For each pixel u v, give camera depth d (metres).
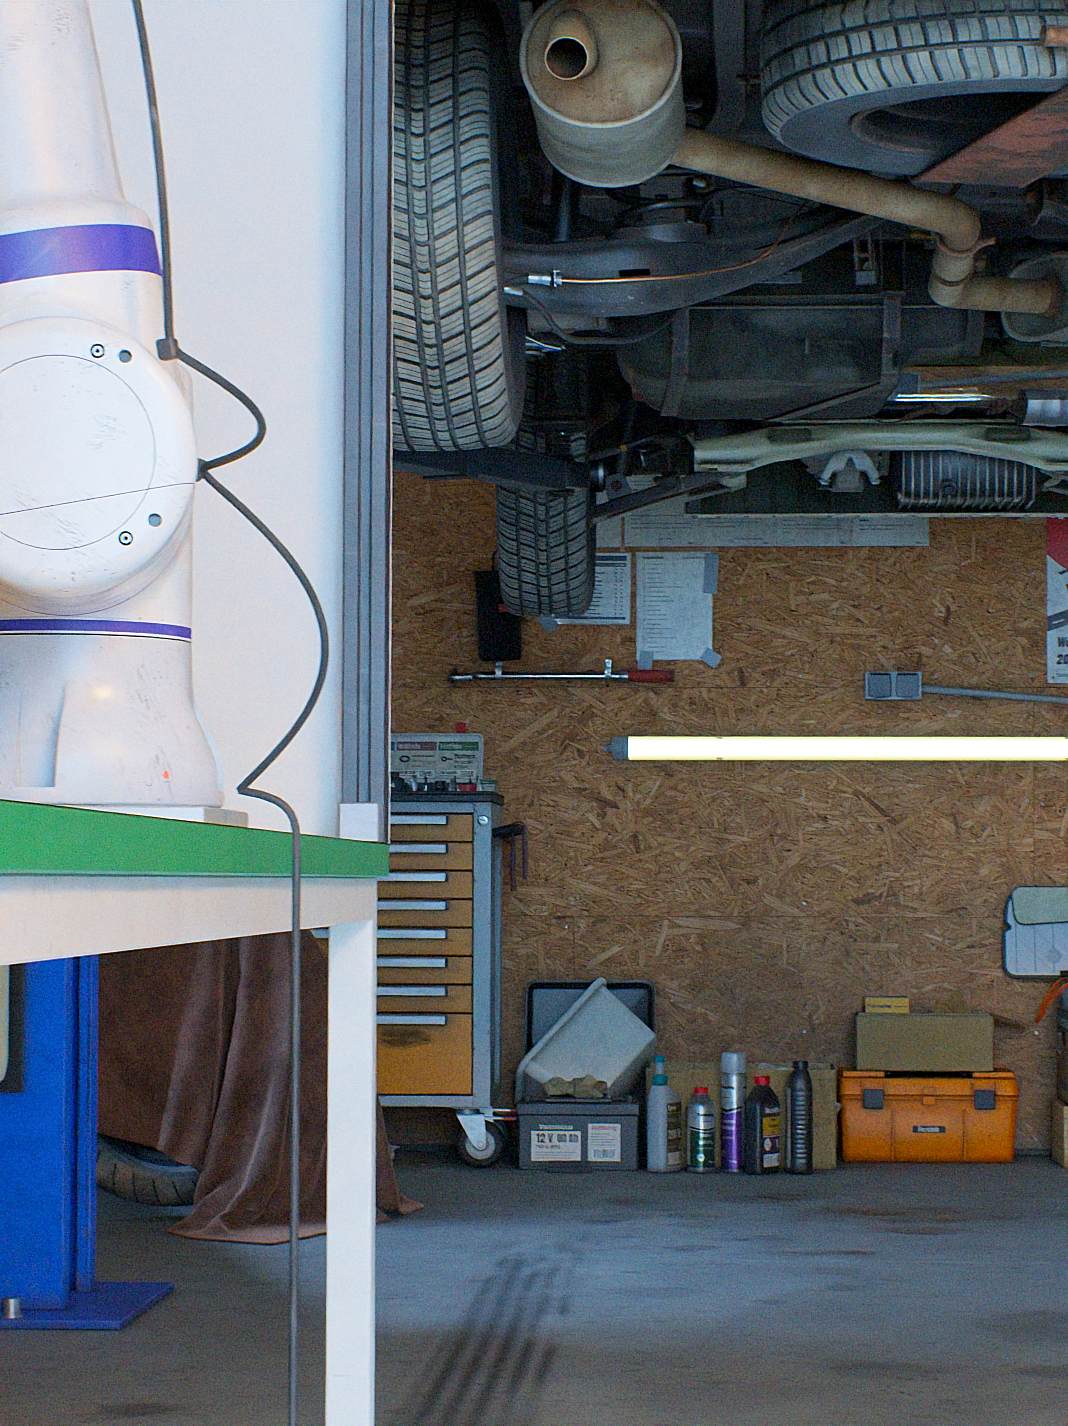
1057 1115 9.236
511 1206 7.955
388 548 3.208
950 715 9.547
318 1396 5.023
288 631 3.224
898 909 9.529
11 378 1.969
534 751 9.606
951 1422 4.801
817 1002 9.529
